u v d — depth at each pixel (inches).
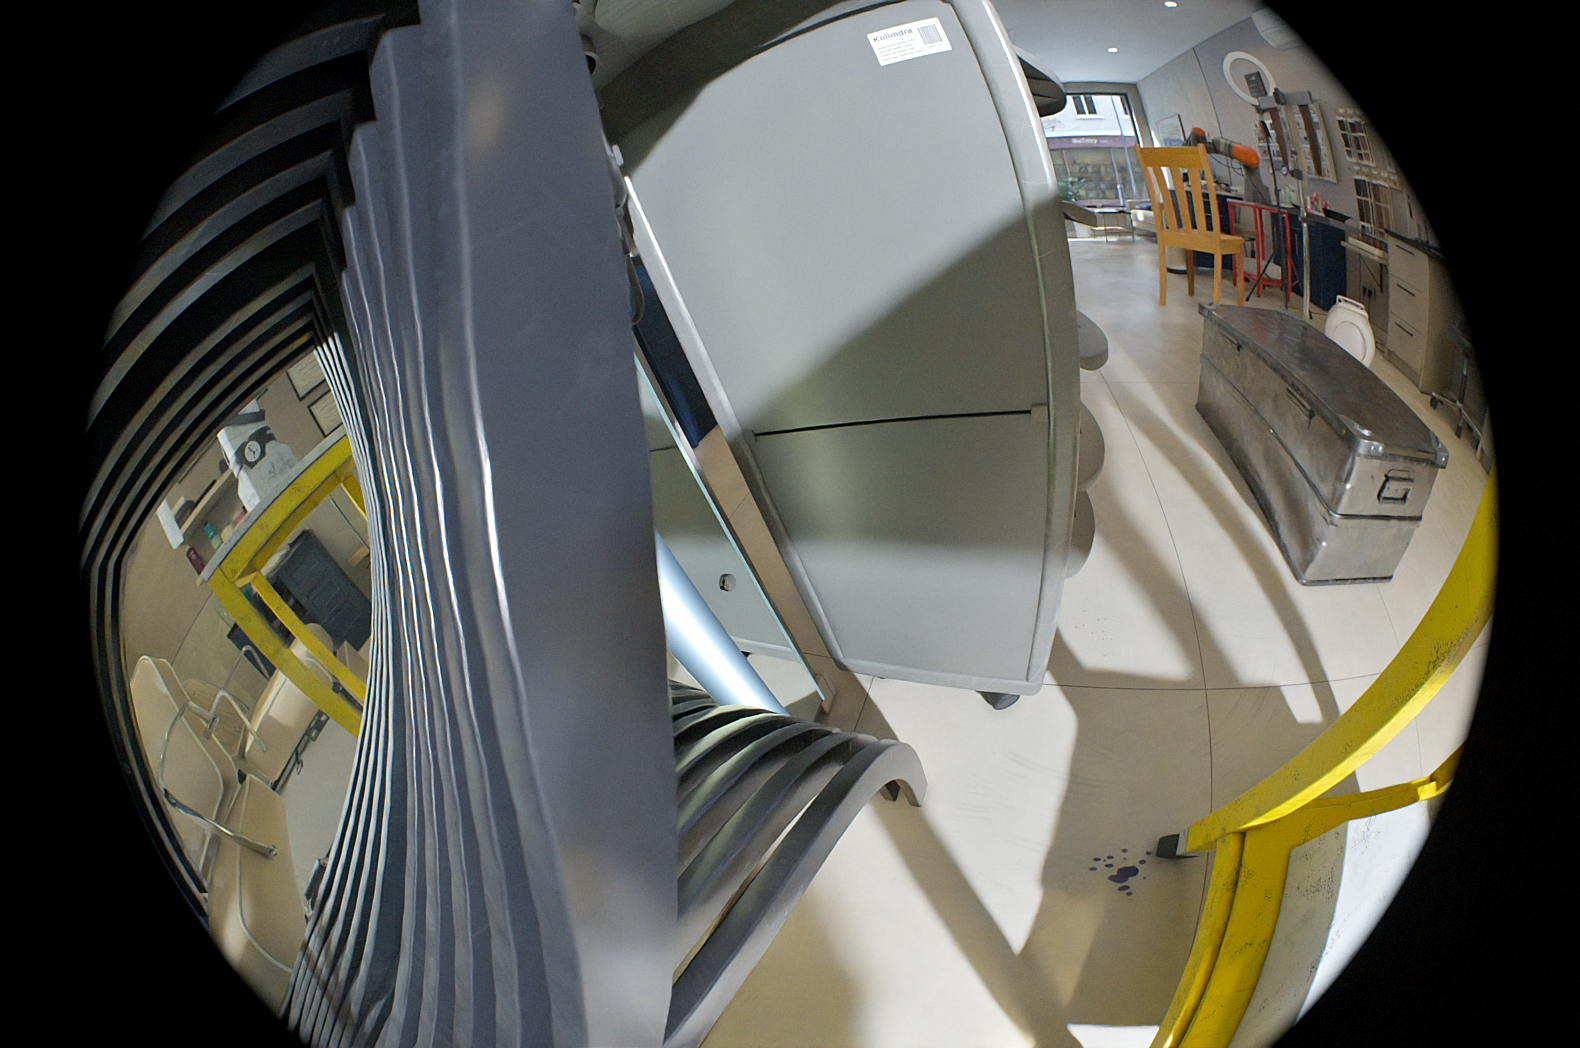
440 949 3.39
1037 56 84.37
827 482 16.07
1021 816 17.48
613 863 2.89
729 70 6.86
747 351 13.45
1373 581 10.64
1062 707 21.28
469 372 2.12
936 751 22.59
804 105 7.25
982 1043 7.94
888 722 25.32
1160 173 42.89
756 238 10.53
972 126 6.31
